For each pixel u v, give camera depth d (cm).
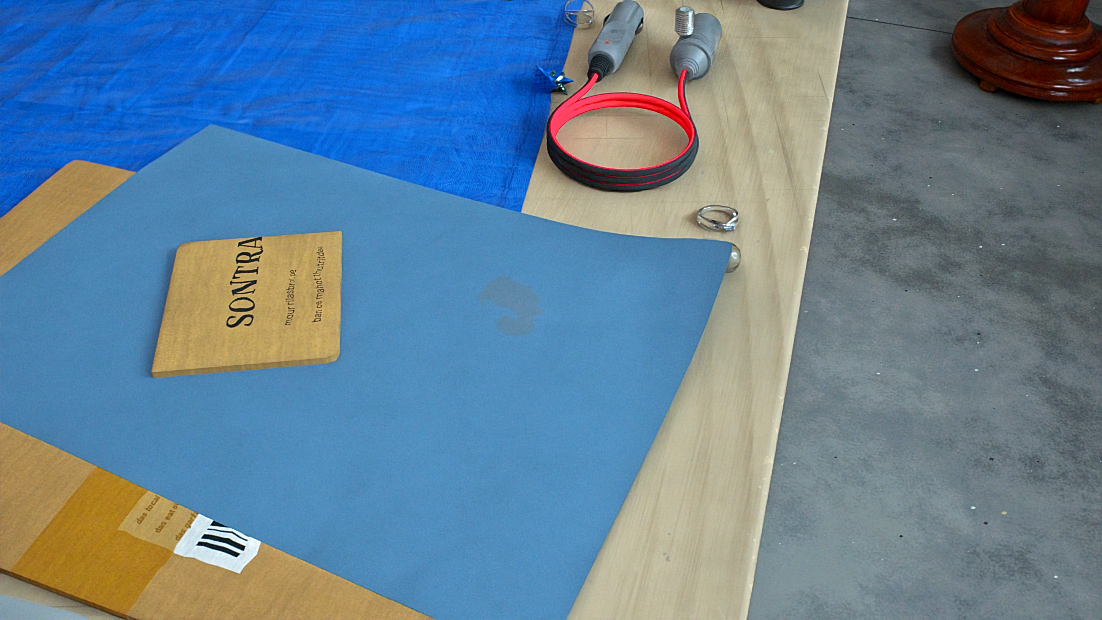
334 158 52.0
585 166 49.9
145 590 32.7
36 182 49.9
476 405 39.0
